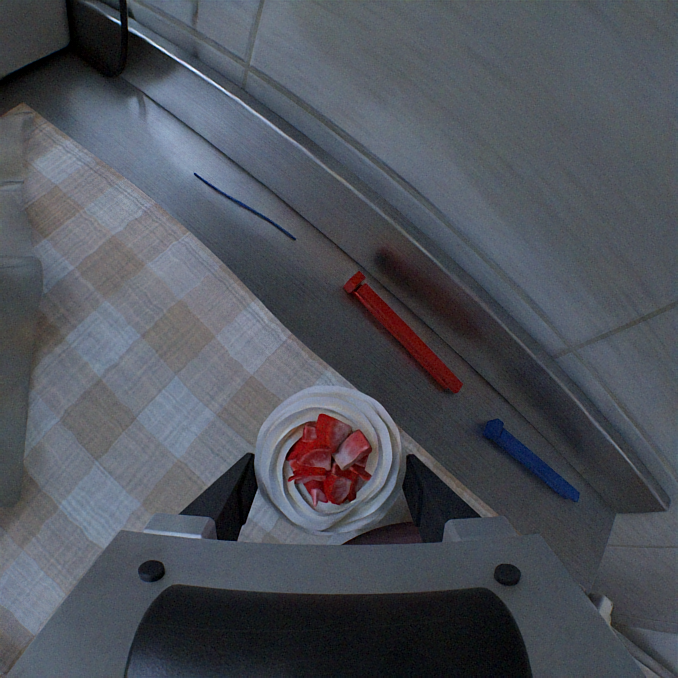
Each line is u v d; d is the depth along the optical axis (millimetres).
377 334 295
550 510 300
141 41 248
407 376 293
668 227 164
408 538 178
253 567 81
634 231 180
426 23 167
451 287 267
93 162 261
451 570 79
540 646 55
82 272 235
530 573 75
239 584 75
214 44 249
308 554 86
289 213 304
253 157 286
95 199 253
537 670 50
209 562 81
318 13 192
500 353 283
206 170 292
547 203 204
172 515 107
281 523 230
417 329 309
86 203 249
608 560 456
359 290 290
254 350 259
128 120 284
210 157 298
